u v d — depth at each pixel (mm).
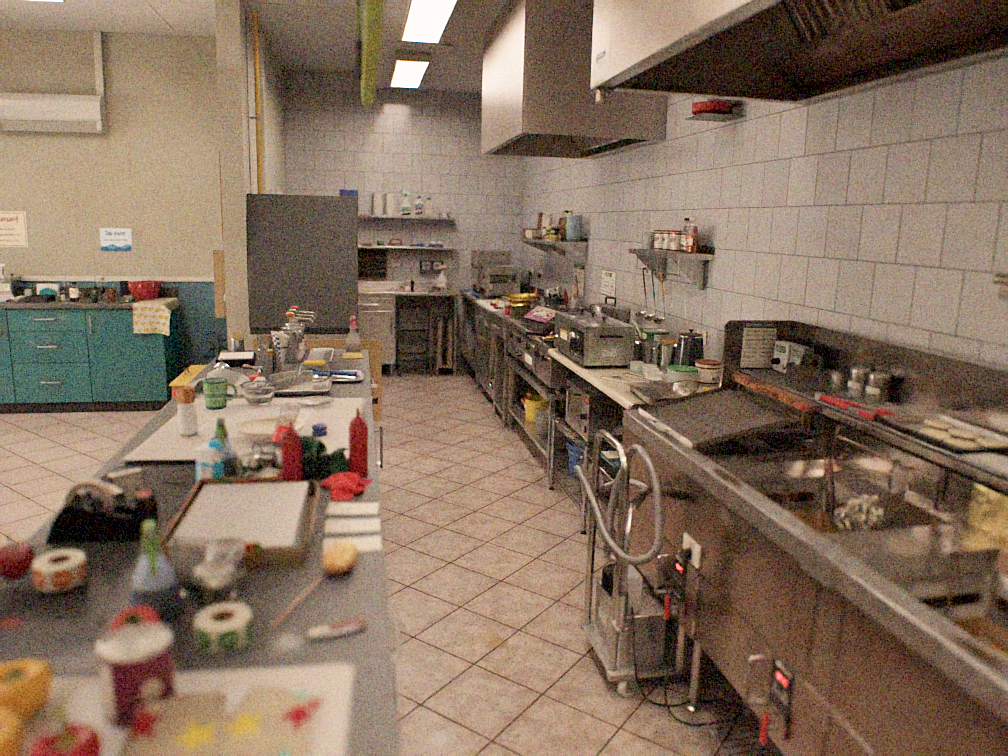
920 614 1409
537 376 4882
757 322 3003
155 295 6239
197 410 2801
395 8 4771
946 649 1310
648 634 2572
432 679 2653
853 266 2708
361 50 1753
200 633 1263
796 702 1801
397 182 7904
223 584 1358
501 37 4738
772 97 2896
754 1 1657
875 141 2574
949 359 2237
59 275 6270
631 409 2985
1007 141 2030
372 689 1183
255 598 1458
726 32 2859
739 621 2081
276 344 3532
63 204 6165
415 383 7558
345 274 5122
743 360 3026
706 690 2624
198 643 1273
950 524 1872
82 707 1096
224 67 4717
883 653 1493
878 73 2437
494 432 5857
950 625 1369
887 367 2512
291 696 1133
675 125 4224
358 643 1313
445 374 8047
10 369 5859
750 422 2570
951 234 2243
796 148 3052
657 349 3975
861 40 2447
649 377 3494
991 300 2099
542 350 4740
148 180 6256
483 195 8104
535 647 2876
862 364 2641
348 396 3169
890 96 2492
